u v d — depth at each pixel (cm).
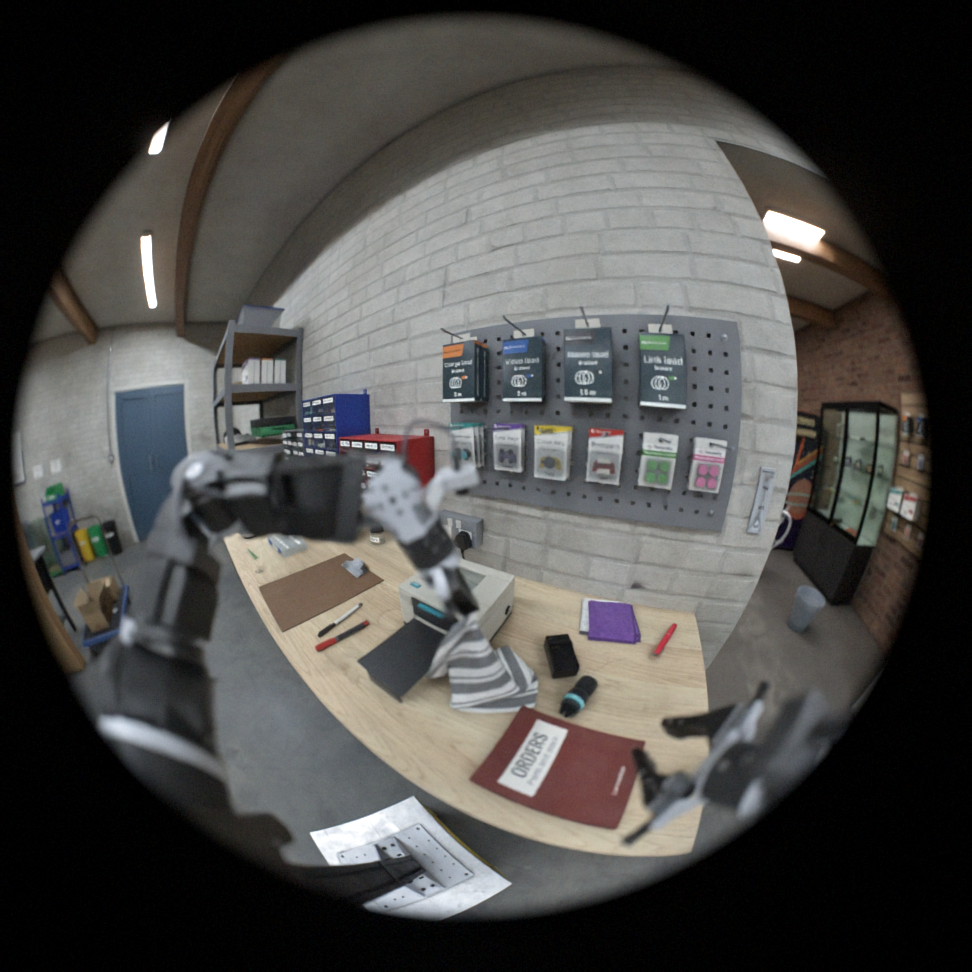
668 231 33.0
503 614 50.0
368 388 92.4
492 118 39.7
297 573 65.0
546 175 42.4
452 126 47.9
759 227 17.8
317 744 59.3
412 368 79.0
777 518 31.8
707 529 41.5
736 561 38.4
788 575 121.3
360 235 83.9
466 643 33.3
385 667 34.6
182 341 190.9
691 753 13.4
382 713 28.9
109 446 116.9
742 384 33.9
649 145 23.0
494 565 75.2
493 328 60.8
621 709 26.9
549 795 14.2
